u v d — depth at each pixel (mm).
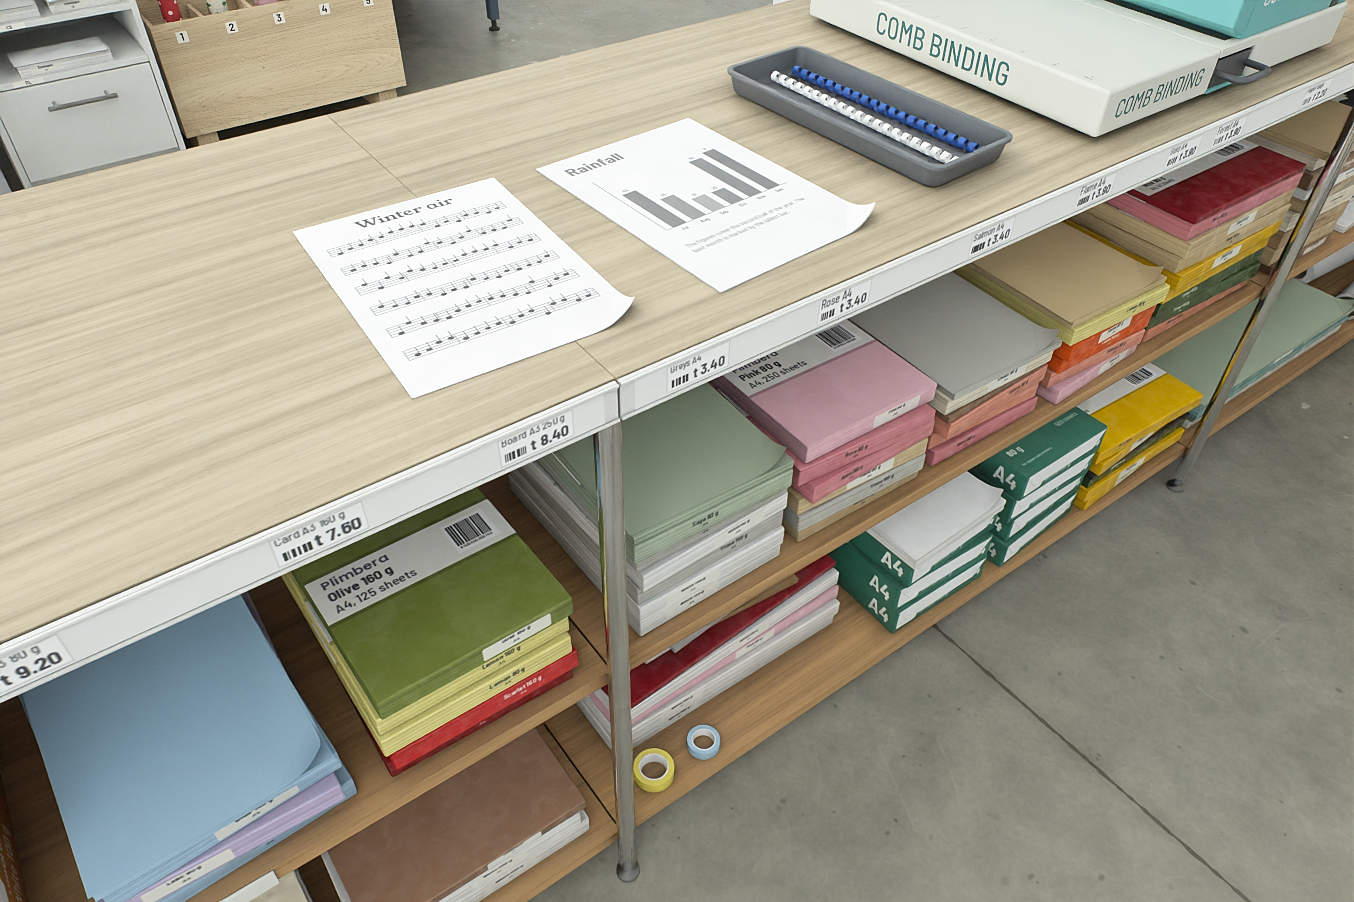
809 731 1574
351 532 701
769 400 1190
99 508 670
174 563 635
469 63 3577
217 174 1025
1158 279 1434
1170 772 1531
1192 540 1895
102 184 1005
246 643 1001
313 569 1017
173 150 2844
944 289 1434
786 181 1031
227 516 666
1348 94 2076
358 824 966
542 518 1238
